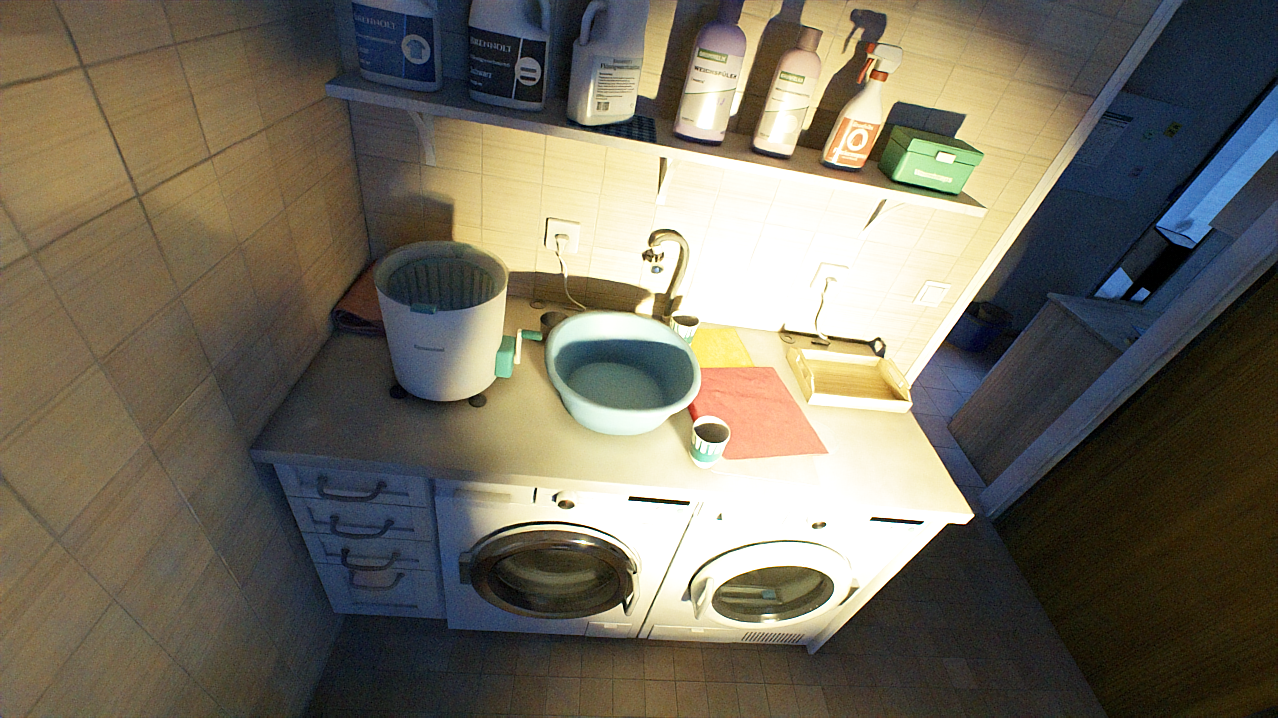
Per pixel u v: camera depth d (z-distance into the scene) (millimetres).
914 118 1211
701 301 1525
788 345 1557
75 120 544
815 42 979
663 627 1594
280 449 951
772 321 1581
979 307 3617
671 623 1582
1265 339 1483
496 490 1114
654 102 1171
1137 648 1686
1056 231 3328
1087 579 1882
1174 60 2695
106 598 664
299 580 1216
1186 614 1569
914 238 1414
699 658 1651
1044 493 2106
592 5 907
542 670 1538
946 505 1165
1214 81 2767
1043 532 2083
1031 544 2128
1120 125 2897
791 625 1621
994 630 1927
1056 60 1139
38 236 522
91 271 586
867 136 1090
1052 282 3583
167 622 784
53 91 517
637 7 934
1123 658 1722
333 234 1167
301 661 1281
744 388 1351
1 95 471
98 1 550
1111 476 1855
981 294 3630
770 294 1517
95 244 587
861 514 1138
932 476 1230
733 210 1345
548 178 1276
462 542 1250
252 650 1042
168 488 753
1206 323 1643
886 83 1160
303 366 1109
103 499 642
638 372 1317
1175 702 1560
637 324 1295
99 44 559
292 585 1183
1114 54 1134
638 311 1541
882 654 1775
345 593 1347
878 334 1628
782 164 1081
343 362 1153
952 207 1122
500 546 1196
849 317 1581
